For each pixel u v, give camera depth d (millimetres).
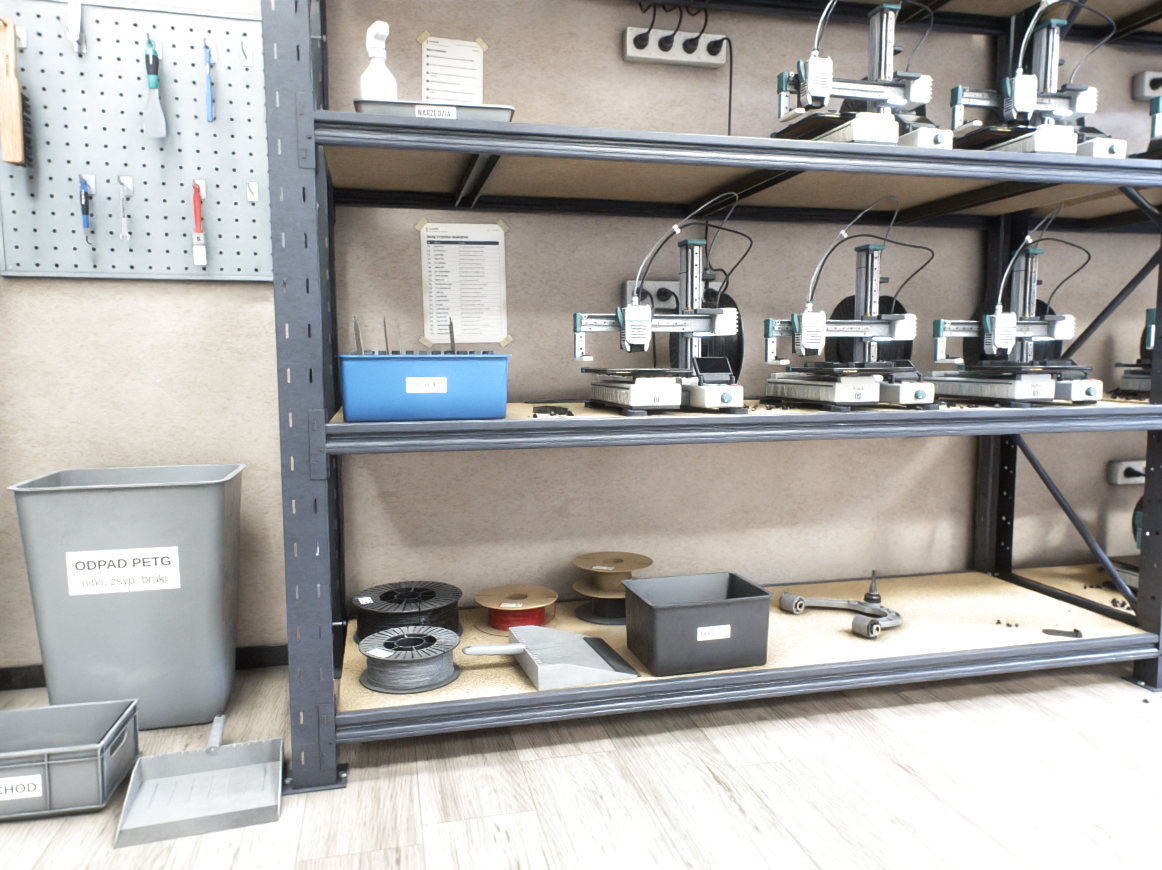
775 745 1649
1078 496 2613
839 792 1473
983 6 2222
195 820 1384
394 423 1463
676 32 2049
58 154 1859
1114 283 2568
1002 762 1582
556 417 1588
